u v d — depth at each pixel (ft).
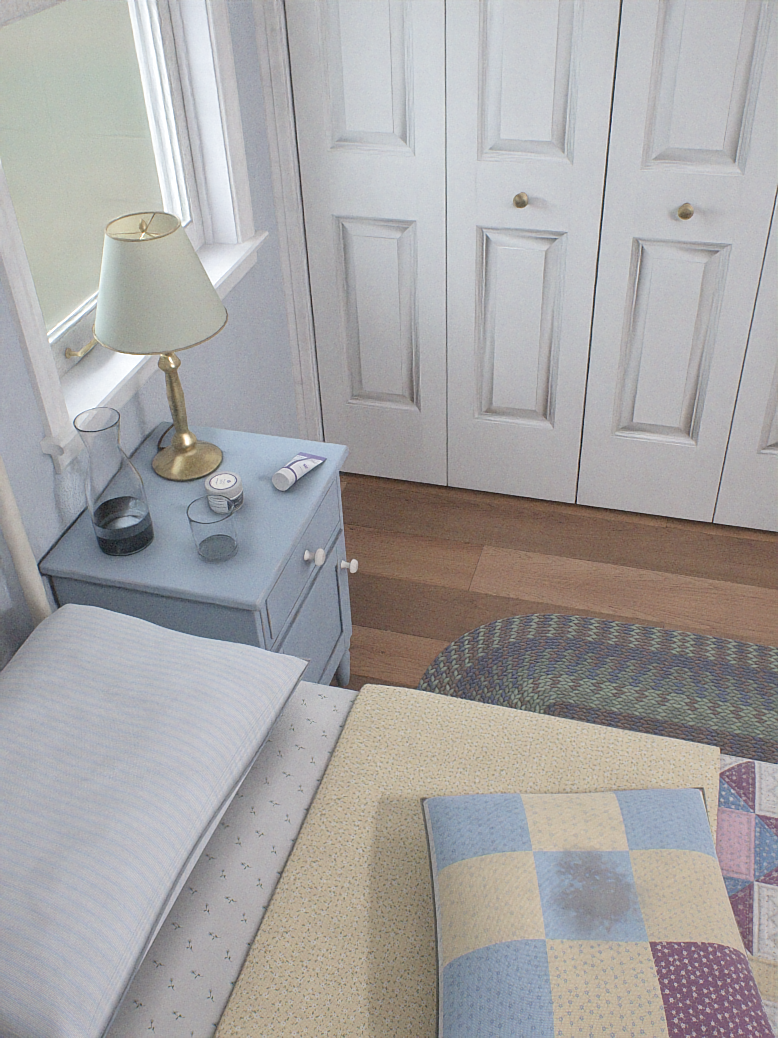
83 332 6.385
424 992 3.824
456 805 4.135
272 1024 3.750
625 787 4.513
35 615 5.540
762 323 7.879
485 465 9.418
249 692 4.534
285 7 7.477
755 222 7.444
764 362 8.062
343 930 4.031
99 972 3.575
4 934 3.596
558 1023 3.372
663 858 3.827
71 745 4.201
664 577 8.620
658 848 3.857
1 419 5.311
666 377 8.385
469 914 3.698
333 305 8.859
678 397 8.462
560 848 3.857
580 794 4.149
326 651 6.972
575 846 3.865
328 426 9.661
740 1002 3.436
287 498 6.163
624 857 3.833
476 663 7.895
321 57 7.626
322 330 9.043
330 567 6.715
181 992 3.893
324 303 8.873
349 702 5.024
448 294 8.486
